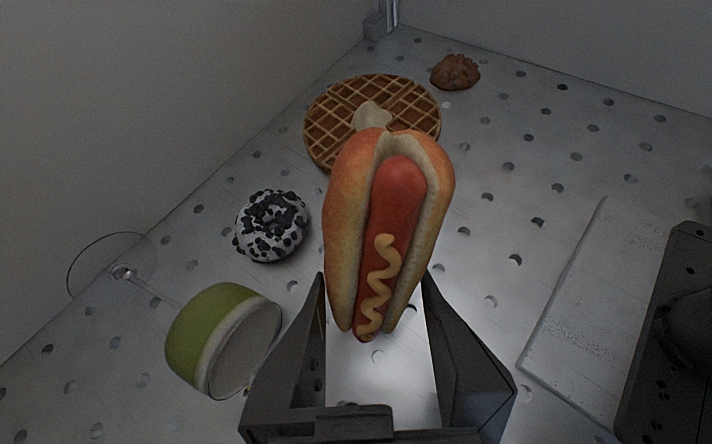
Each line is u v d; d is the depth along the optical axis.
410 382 0.258
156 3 0.263
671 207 0.301
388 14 0.468
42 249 0.287
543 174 0.336
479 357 0.130
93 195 0.298
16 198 0.254
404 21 0.492
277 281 0.316
